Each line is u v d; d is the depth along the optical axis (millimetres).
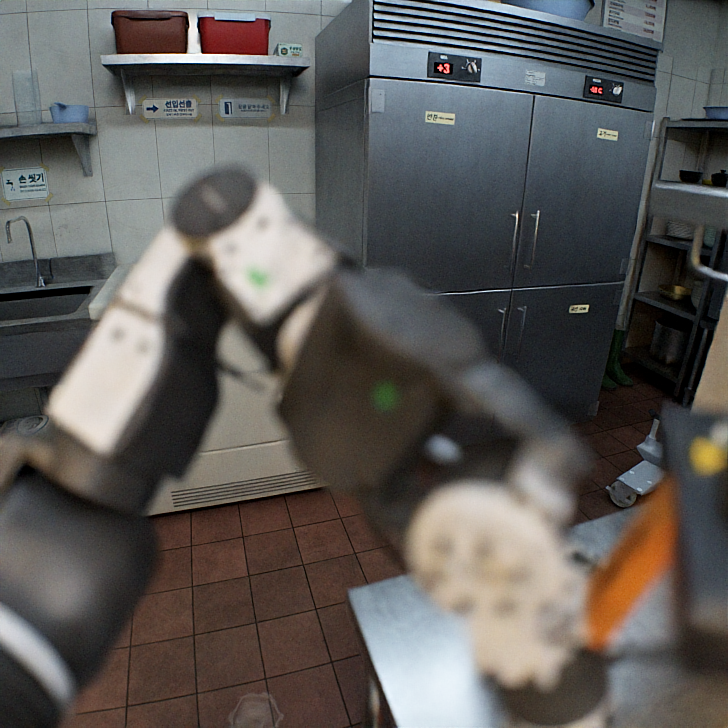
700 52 2596
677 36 2506
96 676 199
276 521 1875
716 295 2498
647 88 1713
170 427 238
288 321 235
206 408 264
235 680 1253
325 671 1293
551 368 2098
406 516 219
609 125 1719
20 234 1913
